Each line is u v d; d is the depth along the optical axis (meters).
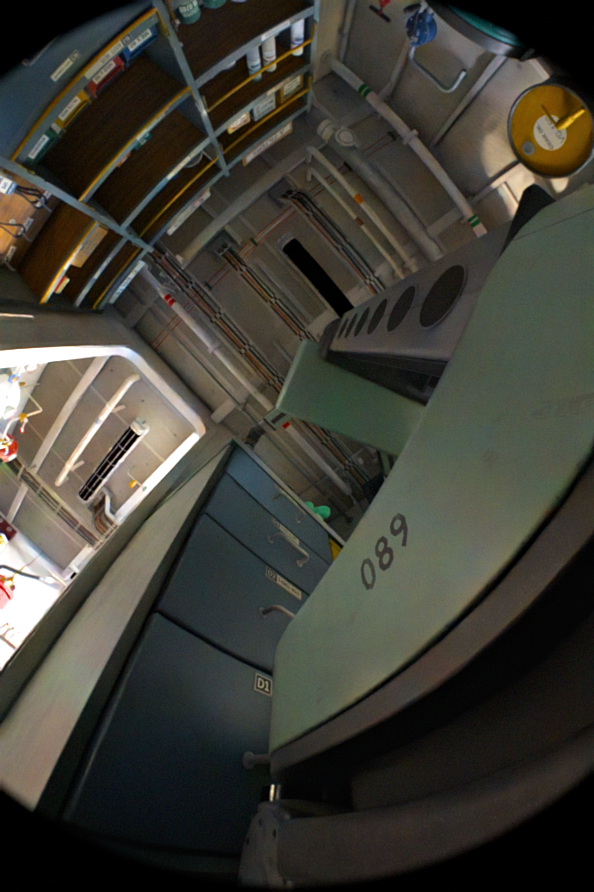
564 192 0.932
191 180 1.202
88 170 0.782
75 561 2.783
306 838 0.058
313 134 1.485
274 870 0.064
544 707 0.052
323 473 2.412
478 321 0.114
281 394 0.915
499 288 0.103
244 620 0.374
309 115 1.277
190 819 0.124
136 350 1.796
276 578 0.515
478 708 0.072
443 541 0.092
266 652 0.356
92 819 0.085
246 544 0.522
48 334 1.099
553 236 0.075
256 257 1.775
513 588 0.059
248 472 0.762
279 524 0.691
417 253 1.783
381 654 0.093
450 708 0.074
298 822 0.069
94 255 1.260
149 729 0.173
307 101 1.105
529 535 0.060
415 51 0.843
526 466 0.069
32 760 0.122
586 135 0.418
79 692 0.185
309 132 1.479
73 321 1.346
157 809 0.118
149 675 0.215
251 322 1.990
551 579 0.050
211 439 1.899
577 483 0.053
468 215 1.487
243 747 0.216
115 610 0.324
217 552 0.440
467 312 0.166
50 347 1.056
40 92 0.358
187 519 0.464
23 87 0.313
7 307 0.930
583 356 0.057
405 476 0.135
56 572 2.894
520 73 0.593
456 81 0.637
